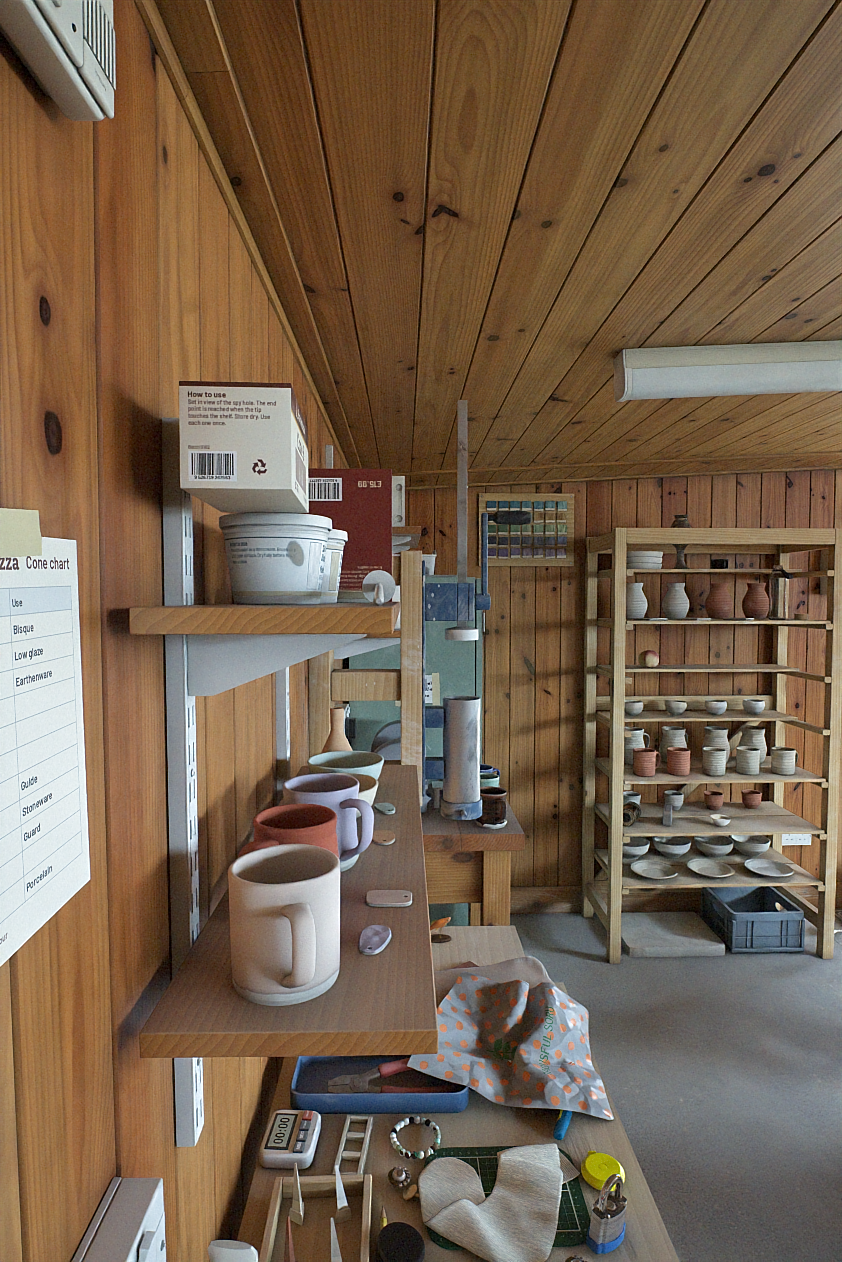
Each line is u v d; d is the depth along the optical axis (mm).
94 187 434
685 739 2973
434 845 1704
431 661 2185
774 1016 2306
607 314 1199
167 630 443
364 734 2190
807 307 1211
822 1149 1739
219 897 723
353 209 834
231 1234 761
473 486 2975
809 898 3108
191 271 629
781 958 2680
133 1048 490
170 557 557
